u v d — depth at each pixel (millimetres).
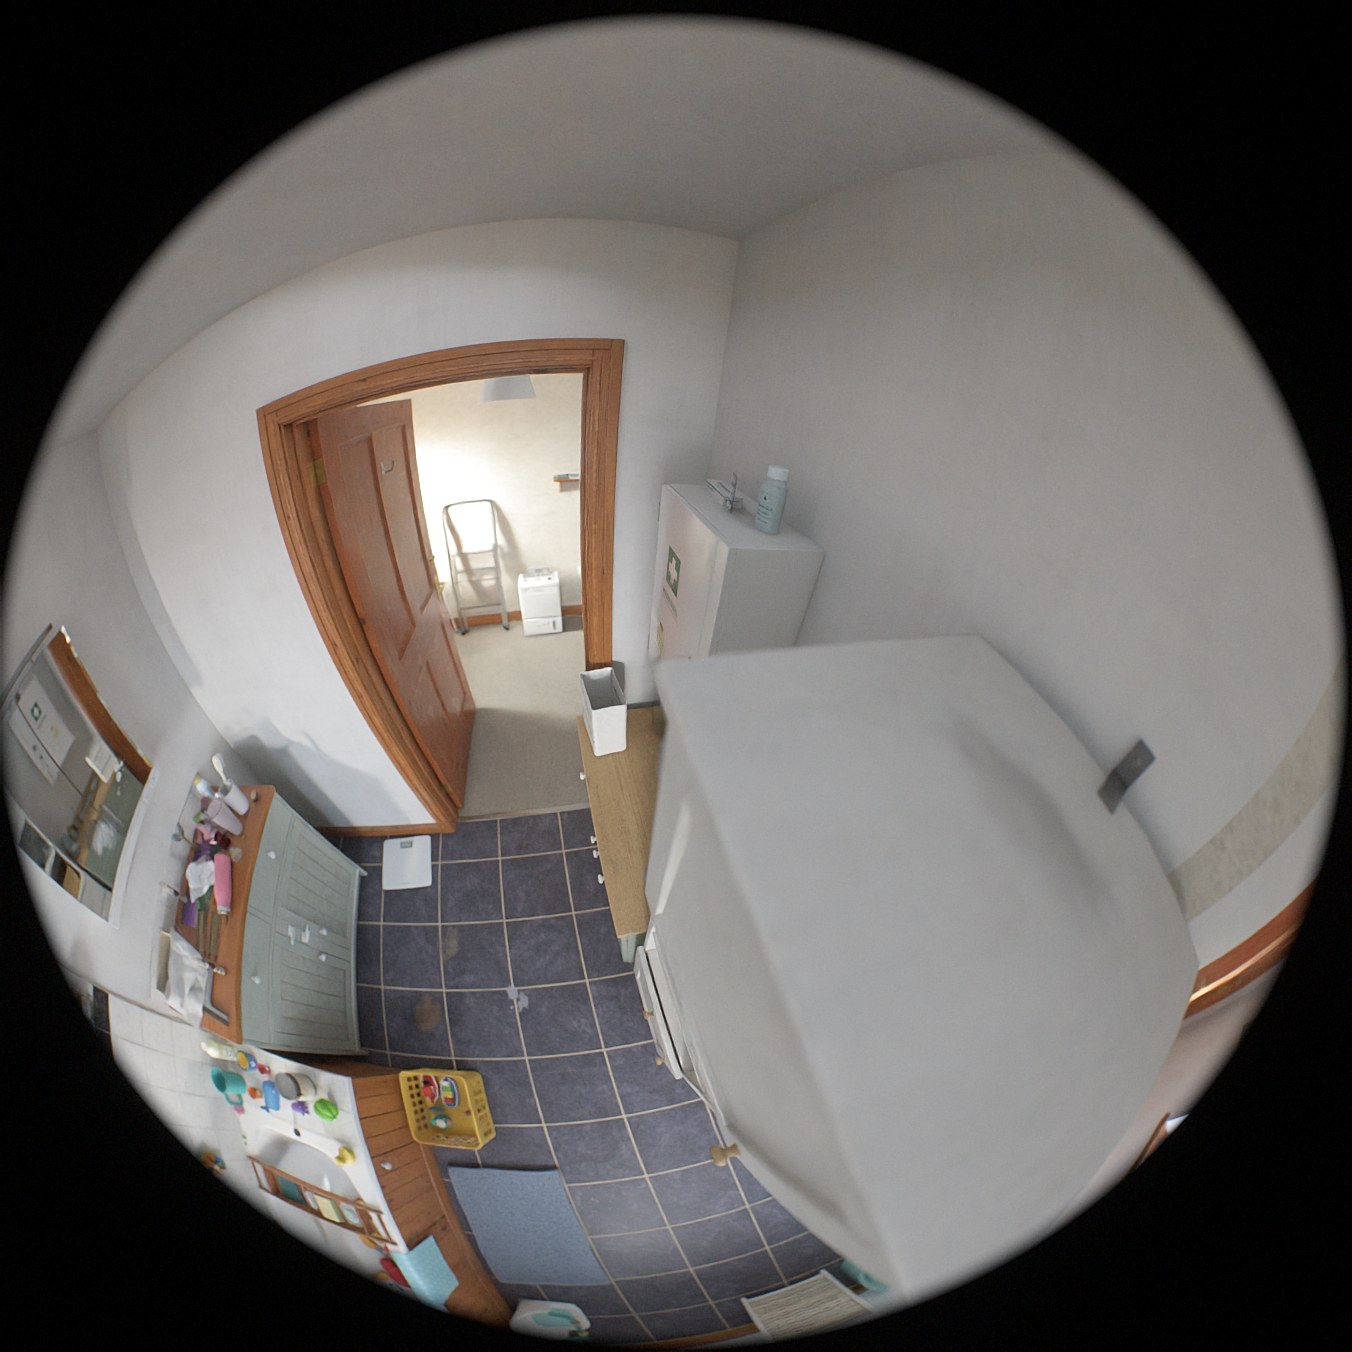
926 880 132
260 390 382
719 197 314
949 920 117
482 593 3028
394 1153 350
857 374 398
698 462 936
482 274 452
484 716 2429
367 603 1052
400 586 1341
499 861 1723
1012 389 205
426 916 1418
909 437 358
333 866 1215
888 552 444
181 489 379
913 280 235
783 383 563
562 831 1906
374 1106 472
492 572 2932
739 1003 193
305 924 866
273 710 989
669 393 787
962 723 210
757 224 405
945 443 312
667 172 239
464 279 446
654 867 385
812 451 545
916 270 221
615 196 321
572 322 605
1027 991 82
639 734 1376
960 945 107
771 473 536
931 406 310
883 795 166
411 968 1201
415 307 451
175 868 462
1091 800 161
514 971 1322
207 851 619
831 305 381
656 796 1191
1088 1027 53
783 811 158
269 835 842
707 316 656
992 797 166
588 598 1140
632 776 1239
